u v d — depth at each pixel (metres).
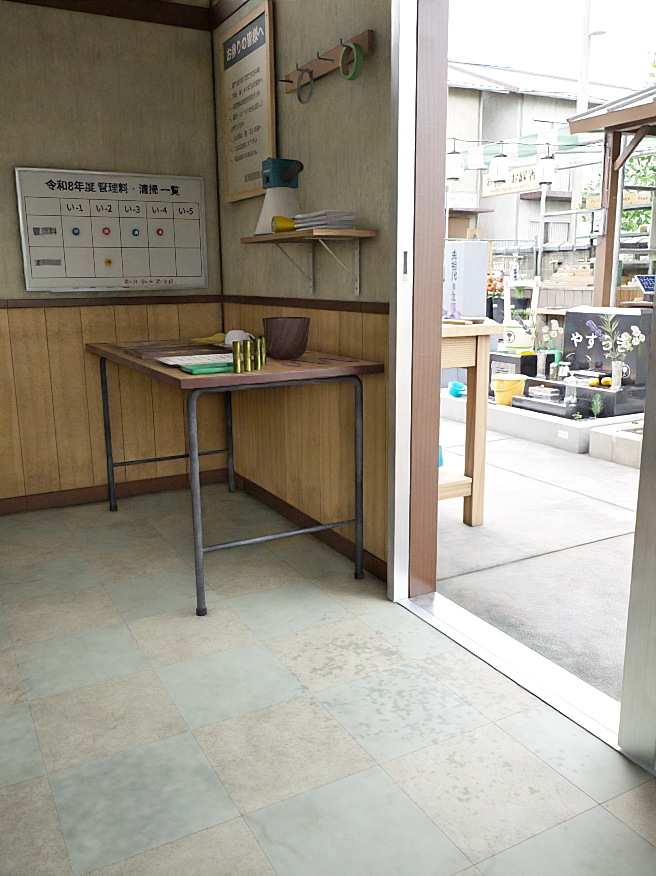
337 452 2.623
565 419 4.266
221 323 3.477
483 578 2.451
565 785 1.457
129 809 1.404
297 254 2.735
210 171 3.325
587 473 3.717
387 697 1.767
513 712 1.701
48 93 2.961
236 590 2.378
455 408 5.052
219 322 3.471
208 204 3.348
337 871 1.253
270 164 2.466
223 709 1.725
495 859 1.275
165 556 2.674
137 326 3.294
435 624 2.124
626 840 1.315
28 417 3.145
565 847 1.300
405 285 2.089
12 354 3.070
